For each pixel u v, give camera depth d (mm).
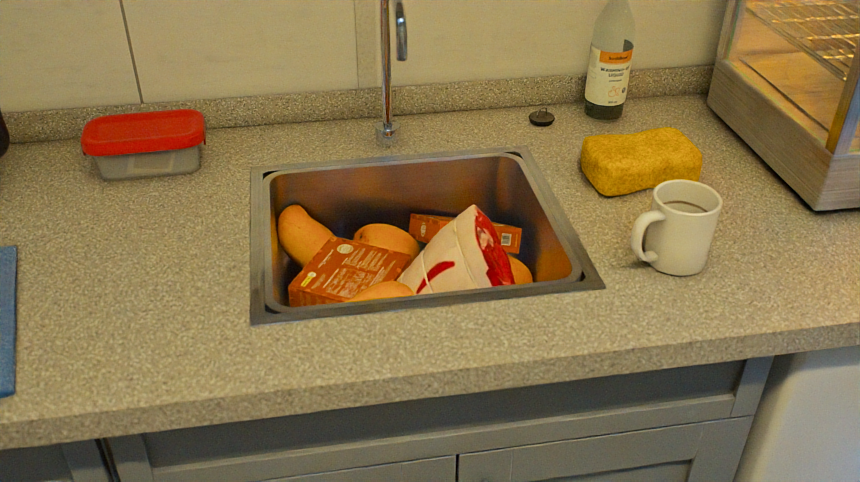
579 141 1320
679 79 1444
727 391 1067
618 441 1074
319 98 1348
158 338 933
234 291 1003
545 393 1010
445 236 1077
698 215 975
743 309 981
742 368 1040
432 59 1356
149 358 906
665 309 980
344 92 1350
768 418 1110
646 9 1371
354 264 1167
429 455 1026
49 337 933
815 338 968
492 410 1011
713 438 1104
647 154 1177
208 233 1103
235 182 1211
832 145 1081
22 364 898
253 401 871
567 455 1072
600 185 1178
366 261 1173
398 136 1298
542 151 1292
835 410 1099
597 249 1079
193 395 862
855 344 986
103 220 1127
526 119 1382
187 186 1201
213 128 1347
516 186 1281
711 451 1120
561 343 930
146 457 944
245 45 1289
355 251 1193
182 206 1157
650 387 1037
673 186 1041
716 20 1405
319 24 1291
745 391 1060
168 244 1082
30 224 1118
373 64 1340
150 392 865
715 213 984
